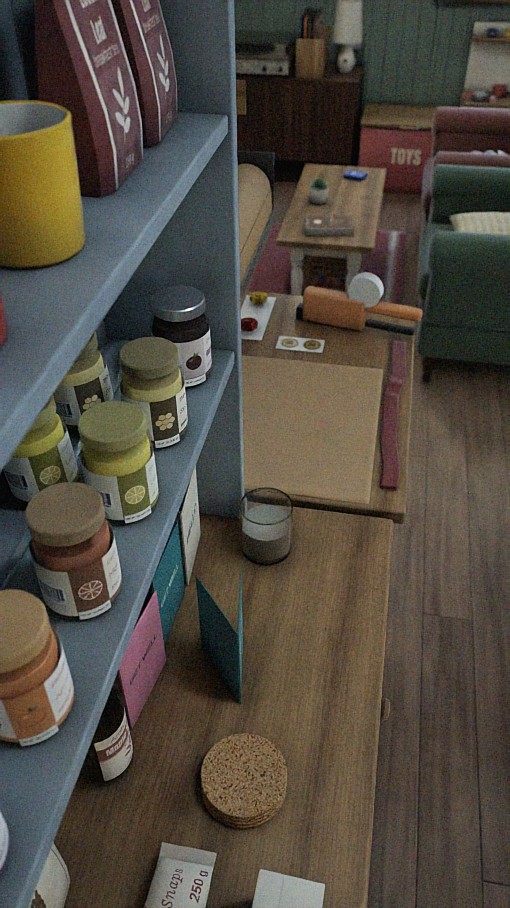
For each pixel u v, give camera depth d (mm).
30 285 520
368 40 4452
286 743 922
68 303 501
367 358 1572
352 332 1651
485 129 3743
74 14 564
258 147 4556
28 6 723
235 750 890
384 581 1115
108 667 635
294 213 3288
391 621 2161
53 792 554
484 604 2205
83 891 796
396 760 1844
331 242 3064
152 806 864
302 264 3213
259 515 1146
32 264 533
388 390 1474
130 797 872
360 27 4212
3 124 539
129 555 730
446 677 2020
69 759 573
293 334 1646
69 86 581
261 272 3794
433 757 1849
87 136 604
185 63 790
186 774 893
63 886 774
